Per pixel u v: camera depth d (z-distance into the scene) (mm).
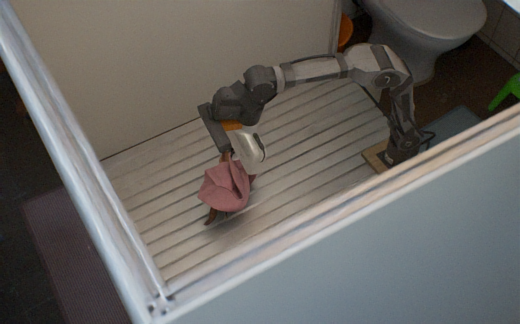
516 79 2800
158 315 457
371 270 617
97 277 2484
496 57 3172
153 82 1643
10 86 3077
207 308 474
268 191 1692
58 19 1359
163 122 1779
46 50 1400
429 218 595
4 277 2494
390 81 1388
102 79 1544
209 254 1583
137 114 1699
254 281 484
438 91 3045
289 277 517
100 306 2415
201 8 1546
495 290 1021
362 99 1882
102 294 2443
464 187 582
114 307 2412
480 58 3169
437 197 564
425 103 3002
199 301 463
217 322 505
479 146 545
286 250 487
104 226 500
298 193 1687
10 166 2802
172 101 1735
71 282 2473
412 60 2937
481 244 765
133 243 493
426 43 2703
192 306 461
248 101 1356
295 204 1667
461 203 611
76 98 1545
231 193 1563
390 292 710
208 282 472
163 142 1790
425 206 565
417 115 2960
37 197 2702
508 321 1340
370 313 730
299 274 524
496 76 3098
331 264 547
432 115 2959
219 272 481
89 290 2453
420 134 1491
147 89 1650
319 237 493
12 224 2632
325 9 1796
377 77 1367
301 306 585
